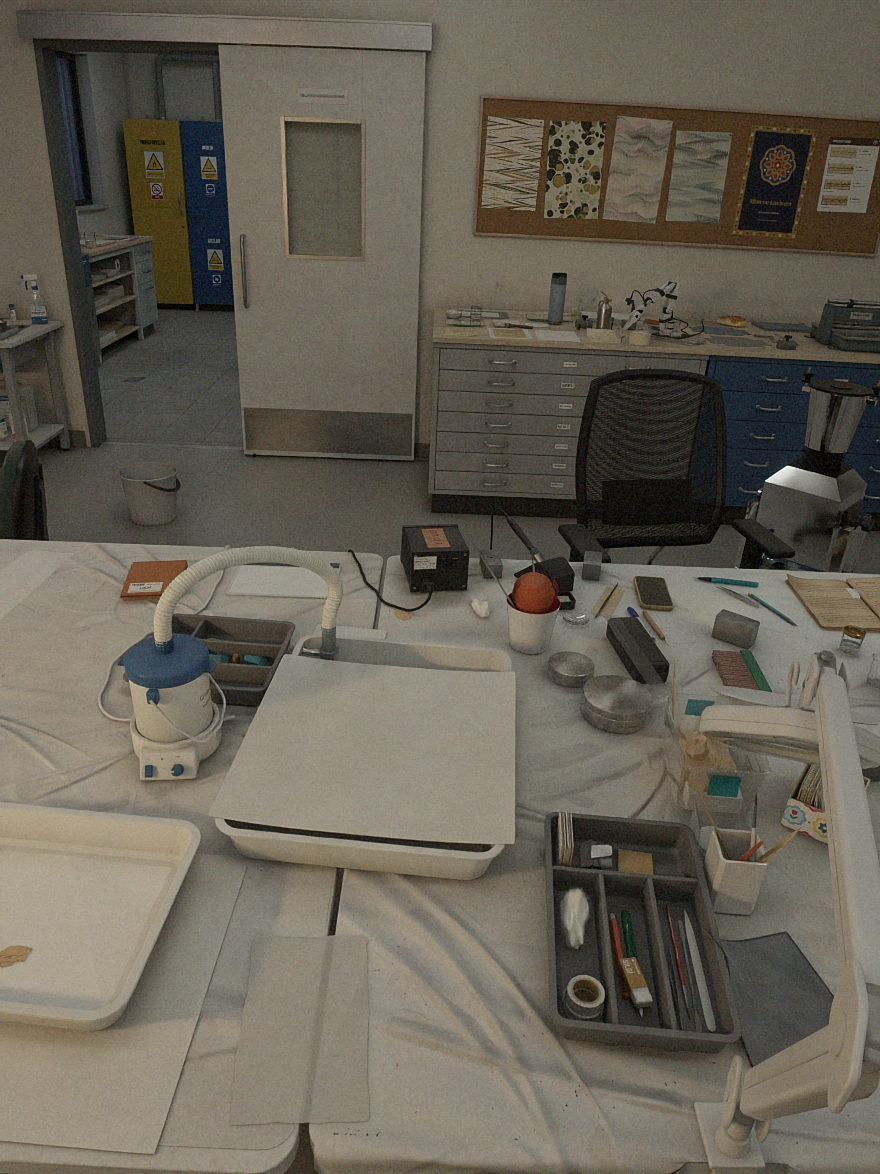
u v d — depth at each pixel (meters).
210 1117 0.834
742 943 1.050
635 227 4.449
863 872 0.552
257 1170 0.792
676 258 4.531
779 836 1.230
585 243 4.500
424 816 1.152
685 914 1.085
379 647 1.560
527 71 4.124
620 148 4.271
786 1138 0.836
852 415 3.046
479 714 1.366
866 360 3.877
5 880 1.088
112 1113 0.830
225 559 1.277
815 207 4.392
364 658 1.569
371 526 4.118
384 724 1.337
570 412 4.018
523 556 3.875
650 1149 0.822
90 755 1.332
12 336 4.259
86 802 1.236
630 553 3.955
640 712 1.428
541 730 1.442
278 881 1.117
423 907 1.088
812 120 4.200
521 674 1.599
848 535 3.127
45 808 1.140
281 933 1.042
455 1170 0.813
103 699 1.470
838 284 4.584
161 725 1.271
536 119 4.213
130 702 1.465
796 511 3.212
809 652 1.714
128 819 1.129
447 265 4.558
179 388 6.371
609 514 2.589
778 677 1.625
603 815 1.258
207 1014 0.936
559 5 3.991
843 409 3.032
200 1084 0.864
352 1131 0.828
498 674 1.471
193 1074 0.874
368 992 0.972
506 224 4.448
